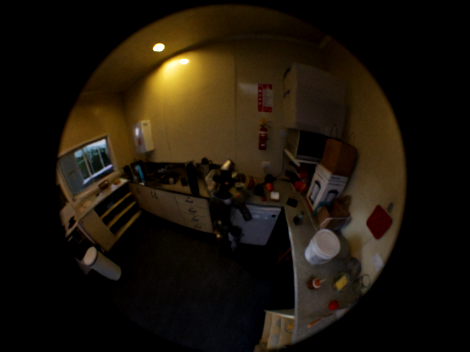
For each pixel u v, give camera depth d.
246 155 1.453
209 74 0.981
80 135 0.558
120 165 1.694
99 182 1.181
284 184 1.364
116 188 1.262
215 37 0.606
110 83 0.650
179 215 1.552
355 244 0.377
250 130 1.277
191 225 1.611
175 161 1.761
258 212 1.093
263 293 0.810
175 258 1.212
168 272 0.993
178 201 1.374
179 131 1.471
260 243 1.405
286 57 0.668
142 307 0.405
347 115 0.526
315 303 0.218
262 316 0.538
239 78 0.963
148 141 1.553
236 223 1.264
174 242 1.458
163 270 0.999
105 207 1.147
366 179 0.400
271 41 0.572
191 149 1.583
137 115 1.434
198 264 1.184
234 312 0.616
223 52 0.779
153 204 1.642
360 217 0.412
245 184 1.383
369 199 0.353
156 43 0.427
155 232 1.566
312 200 0.882
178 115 1.343
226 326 0.449
